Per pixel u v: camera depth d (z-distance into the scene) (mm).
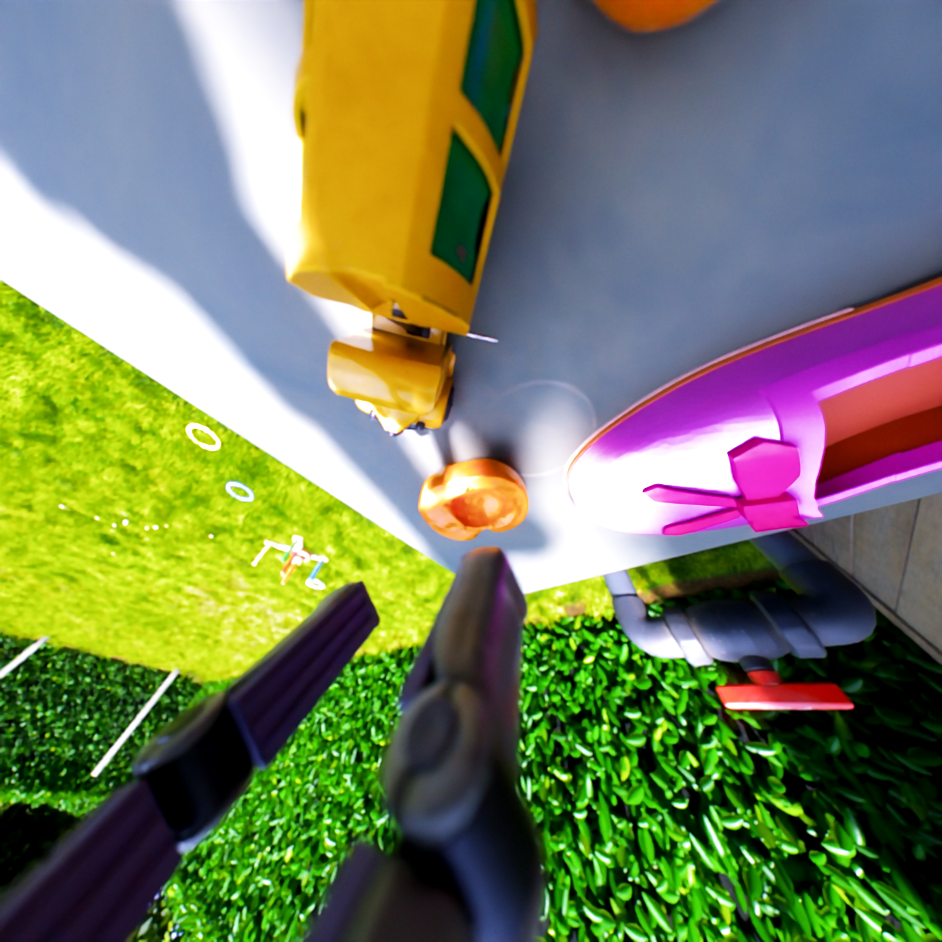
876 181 71
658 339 101
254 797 2951
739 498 97
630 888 1118
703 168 73
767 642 340
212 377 133
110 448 1284
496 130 52
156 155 82
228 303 109
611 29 61
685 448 98
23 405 1099
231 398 140
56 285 111
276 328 113
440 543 210
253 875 2332
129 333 122
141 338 123
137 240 98
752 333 97
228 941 2101
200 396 141
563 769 1480
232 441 1167
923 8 56
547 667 1862
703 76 64
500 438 138
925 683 1015
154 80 73
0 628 4825
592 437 130
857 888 850
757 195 75
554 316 100
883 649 1115
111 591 2731
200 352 124
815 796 993
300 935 1781
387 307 70
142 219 93
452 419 134
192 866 2900
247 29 66
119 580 2515
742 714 1248
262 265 99
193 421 1076
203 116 76
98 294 112
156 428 1163
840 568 935
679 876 1049
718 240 82
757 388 87
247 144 79
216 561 2013
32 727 5161
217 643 3851
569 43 63
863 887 847
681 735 1327
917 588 674
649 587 1605
